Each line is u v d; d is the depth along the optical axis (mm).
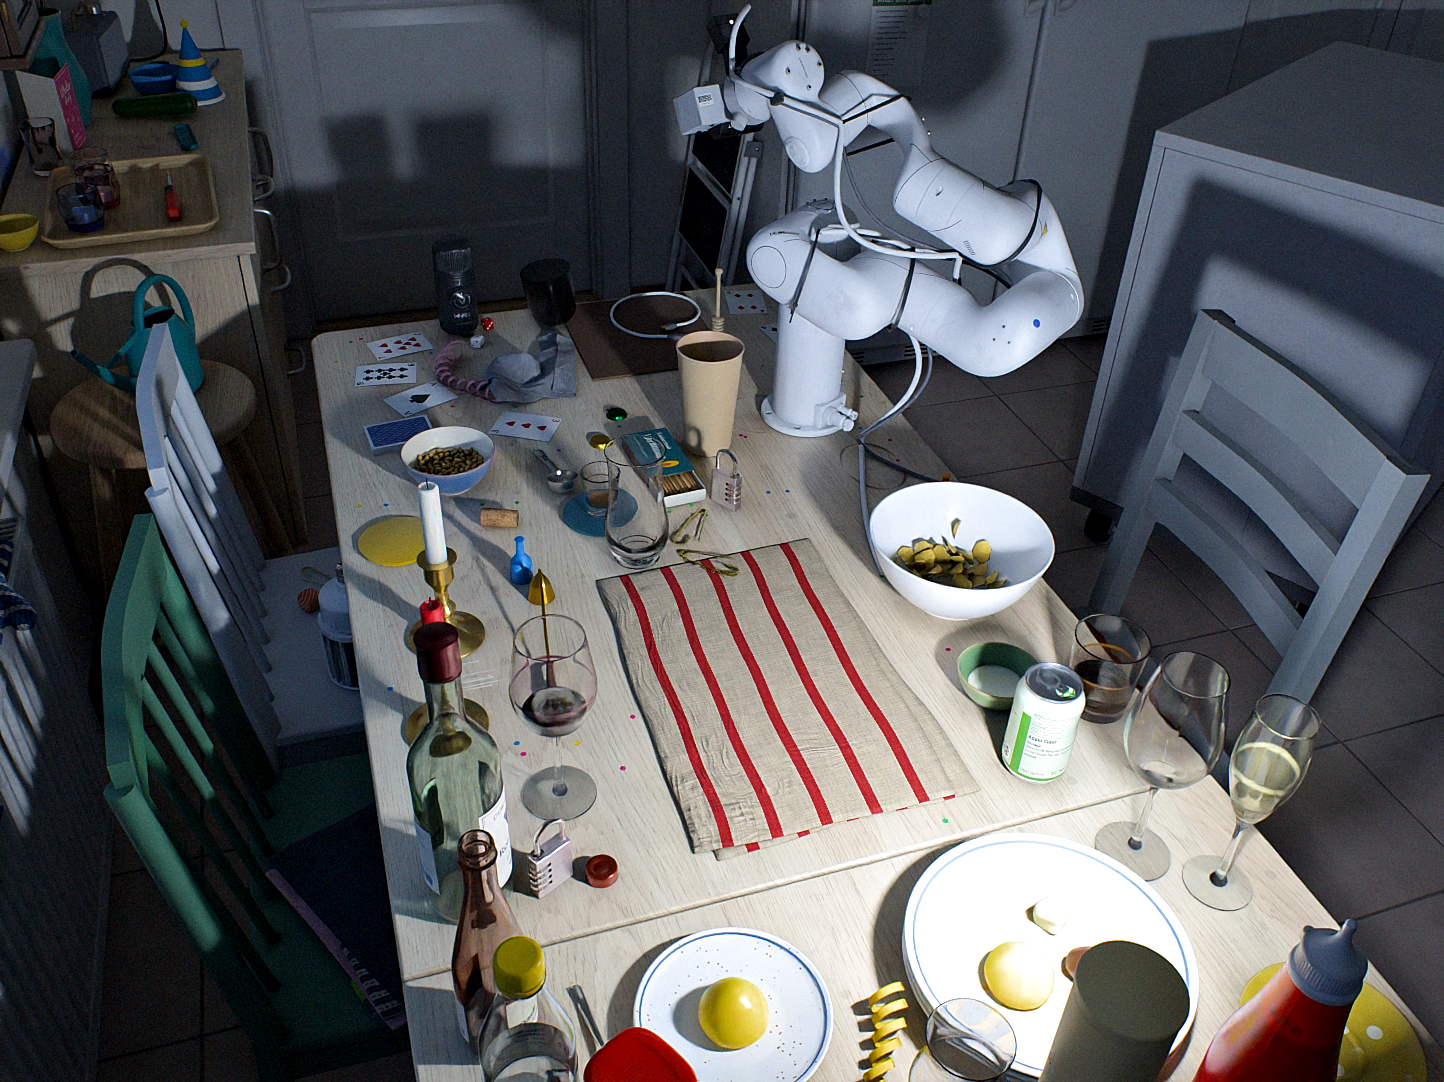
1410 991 1889
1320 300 2222
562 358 1865
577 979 1028
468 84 3309
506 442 1696
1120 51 3048
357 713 1665
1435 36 3398
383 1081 1721
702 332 1651
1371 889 2045
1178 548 2806
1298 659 1478
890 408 1805
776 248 1529
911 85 2921
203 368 2058
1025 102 3047
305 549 2696
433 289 3605
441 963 1036
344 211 3403
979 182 1459
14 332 2030
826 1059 978
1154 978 779
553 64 3347
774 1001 1010
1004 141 3090
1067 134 3136
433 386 1811
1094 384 3414
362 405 1763
